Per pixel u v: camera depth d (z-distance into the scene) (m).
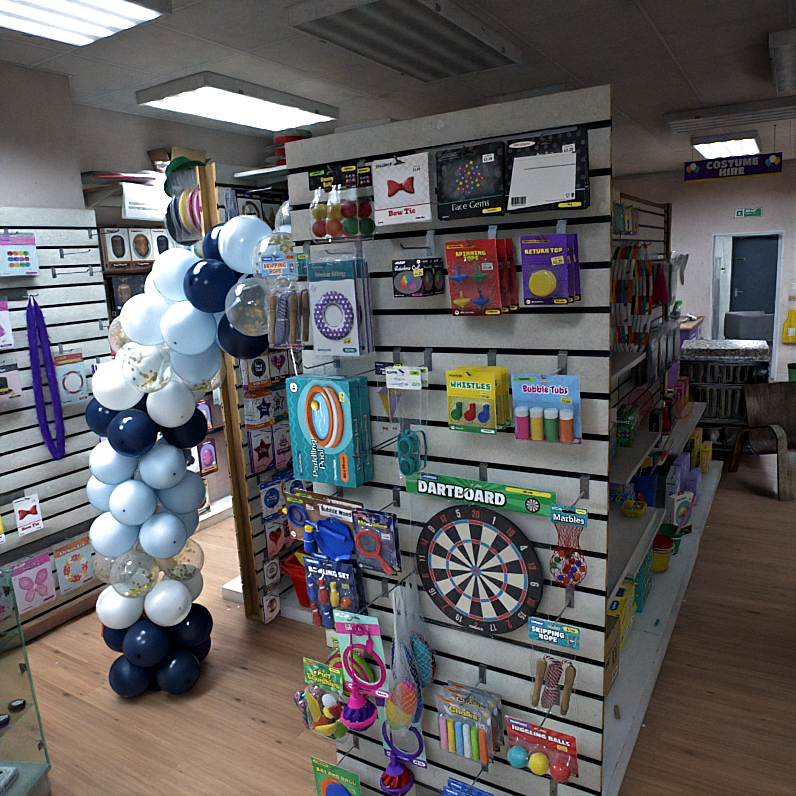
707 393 5.892
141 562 2.759
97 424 2.765
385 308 1.780
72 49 3.065
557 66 3.838
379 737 2.127
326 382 1.806
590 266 1.491
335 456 1.842
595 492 1.581
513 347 1.614
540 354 1.581
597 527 1.596
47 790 2.363
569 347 1.542
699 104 5.006
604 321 1.487
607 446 1.543
